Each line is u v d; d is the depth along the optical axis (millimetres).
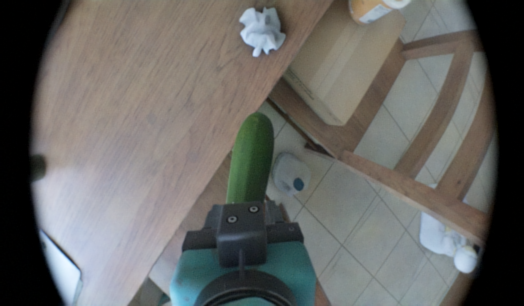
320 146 875
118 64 289
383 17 509
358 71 516
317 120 638
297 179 868
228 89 313
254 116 248
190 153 316
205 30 300
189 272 126
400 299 1317
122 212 313
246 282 109
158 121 306
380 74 647
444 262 1339
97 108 292
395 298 1309
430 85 1169
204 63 305
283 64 318
